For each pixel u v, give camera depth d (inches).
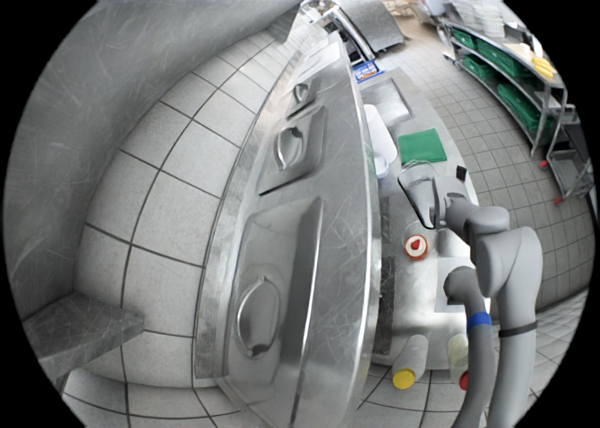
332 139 9.14
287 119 15.13
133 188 8.30
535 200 16.11
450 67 45.15
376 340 16.26
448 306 12.25
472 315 6.08
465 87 39.10
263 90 19.56
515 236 2.73
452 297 9.60
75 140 2.06
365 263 5.51
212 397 7.52
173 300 9.42
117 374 3.56
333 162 8.40
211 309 10.92
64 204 2.46
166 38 3.54
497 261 3.03
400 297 17.01
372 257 5.59
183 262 10.72
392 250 19.98
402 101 33.23
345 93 10.10
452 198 9.62
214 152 13.78
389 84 31.93
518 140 20.86
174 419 3.38
